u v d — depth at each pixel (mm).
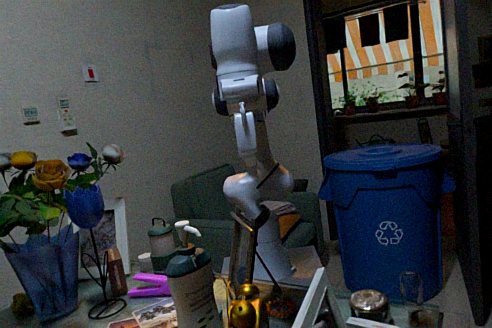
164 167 2491
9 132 1684
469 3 2404
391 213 2019
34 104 1784
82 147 1988
